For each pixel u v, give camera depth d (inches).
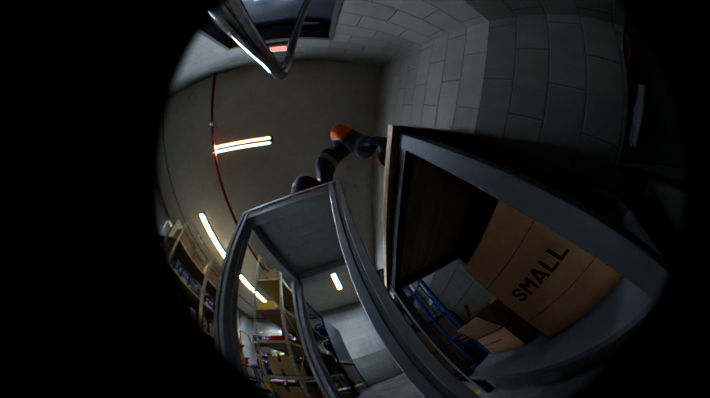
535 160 22.52
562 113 18.59
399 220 21.26
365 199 113.36
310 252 17.37
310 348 7.09
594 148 14.59
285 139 64.80
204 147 24.37
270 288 40.74
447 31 34.39
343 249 8.58
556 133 20.41
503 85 27.30
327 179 29.55
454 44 35.16
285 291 47.19
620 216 7.51
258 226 11.49
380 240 111.93
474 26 27.92
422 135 20.34
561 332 5.64
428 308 62.03
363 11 24.00
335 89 71.78
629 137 6.47
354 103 82.22
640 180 6.68
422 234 29.23
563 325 6.02
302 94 61.35
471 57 31.97
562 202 5.46
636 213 6.46
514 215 12.87
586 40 8.69
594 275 5.48
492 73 28.64
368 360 83.32
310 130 72.72
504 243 13.64
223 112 30.07
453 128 41.64
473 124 36.00
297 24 6.92
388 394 19.84
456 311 46.74
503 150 27.69
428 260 35.55
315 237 17.26
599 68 9.32
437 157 12.89
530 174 25.94
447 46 37.47
